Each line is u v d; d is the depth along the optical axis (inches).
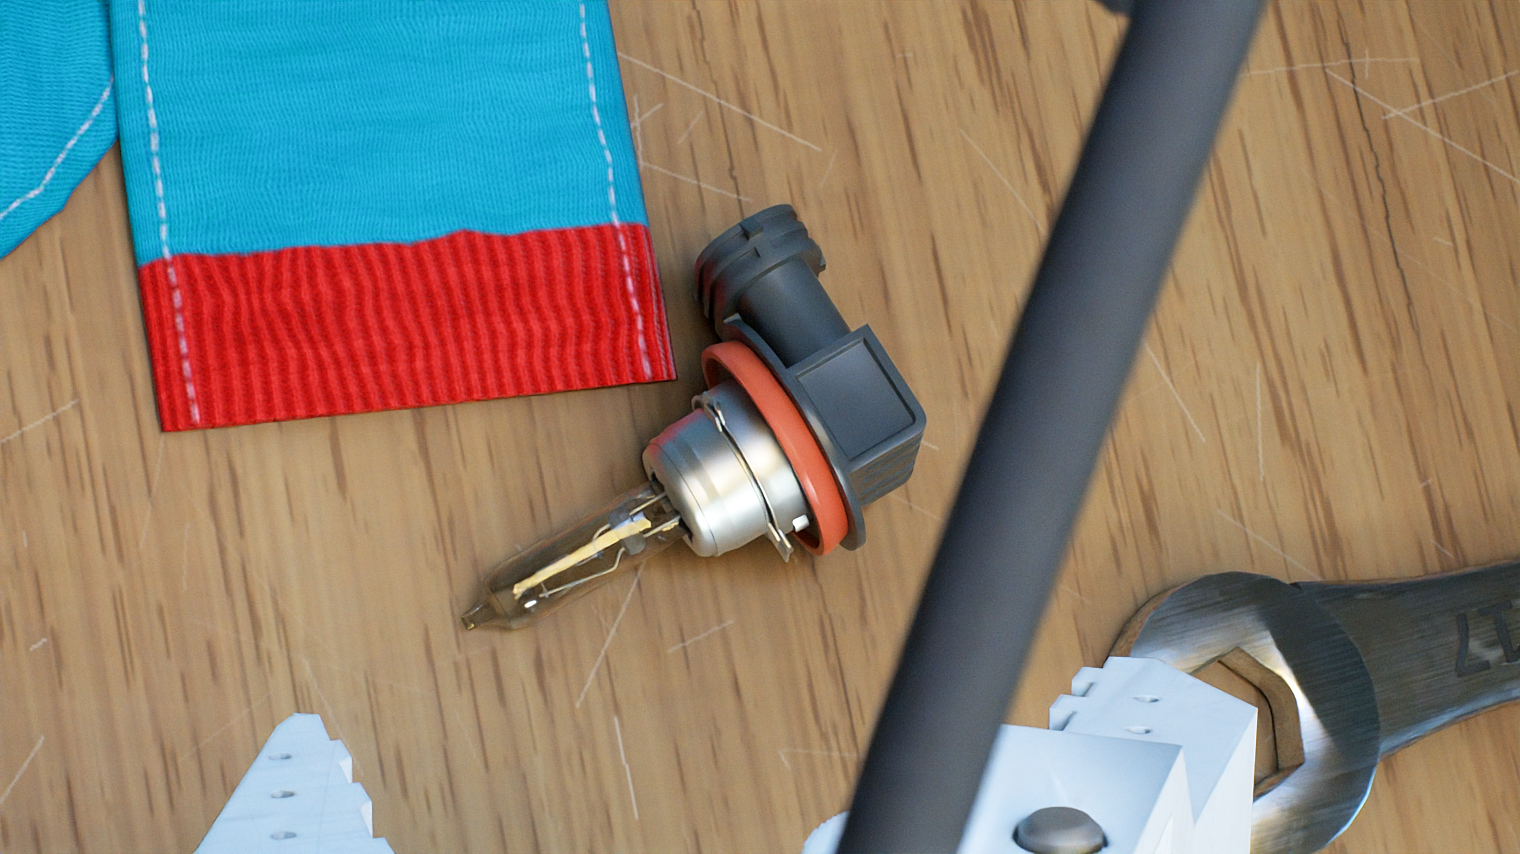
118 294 14.56
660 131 15.89
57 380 14.34
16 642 13.96
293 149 14.99
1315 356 17.11
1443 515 17.16
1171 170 3.12
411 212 15.14
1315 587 16.43
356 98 15.18
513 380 15.12
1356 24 17.81
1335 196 17.44
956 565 3.15
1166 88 3.12
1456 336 17.51
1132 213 3.12
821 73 16.35
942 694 3.14
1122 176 3.12
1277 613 16.24
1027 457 3.12
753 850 15.08
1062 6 17.05
